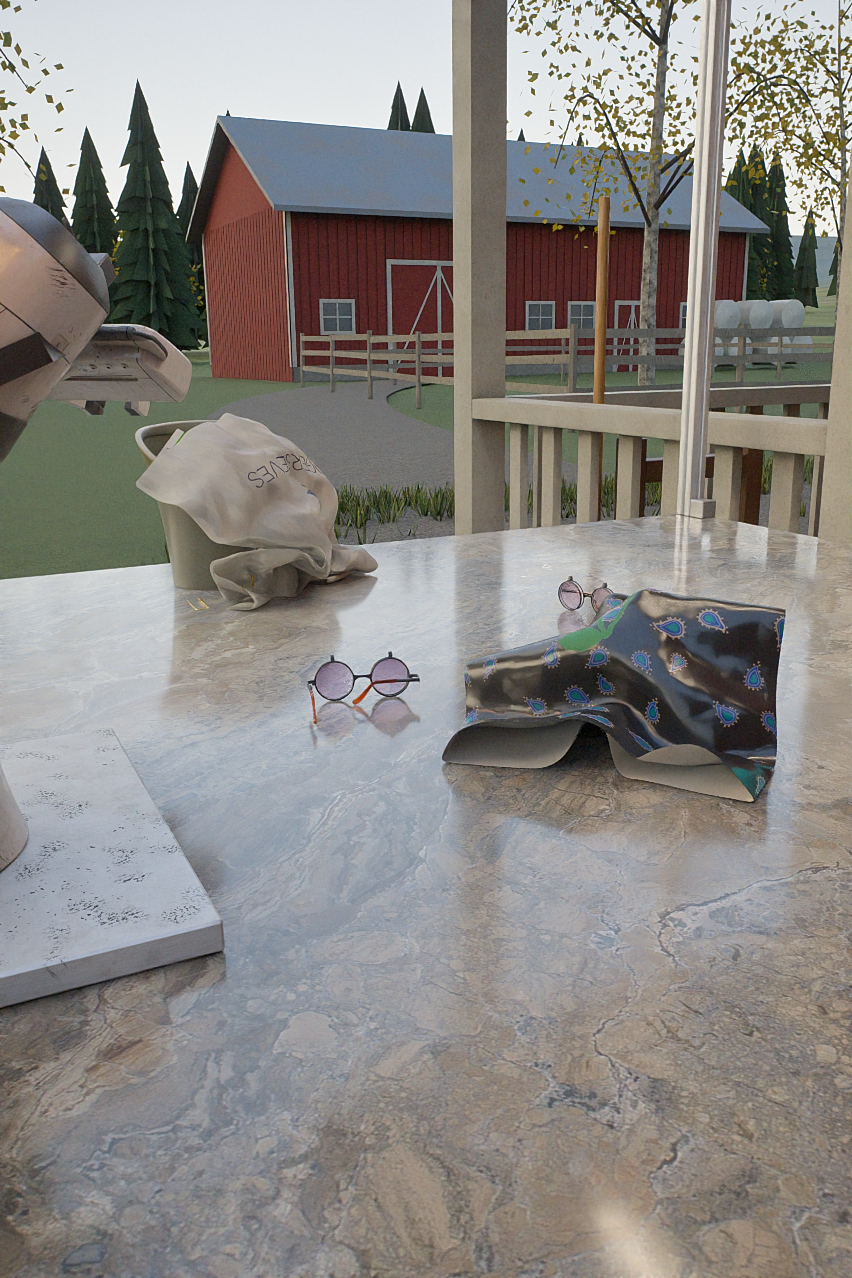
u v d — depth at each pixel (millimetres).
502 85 2285
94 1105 373
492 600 1112
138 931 454
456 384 2482
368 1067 391
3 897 484
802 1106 368
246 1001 432
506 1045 403
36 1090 381
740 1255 309
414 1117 366
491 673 749
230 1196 332
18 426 727
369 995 435
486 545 1422
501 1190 333
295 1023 417
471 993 435
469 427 2451
